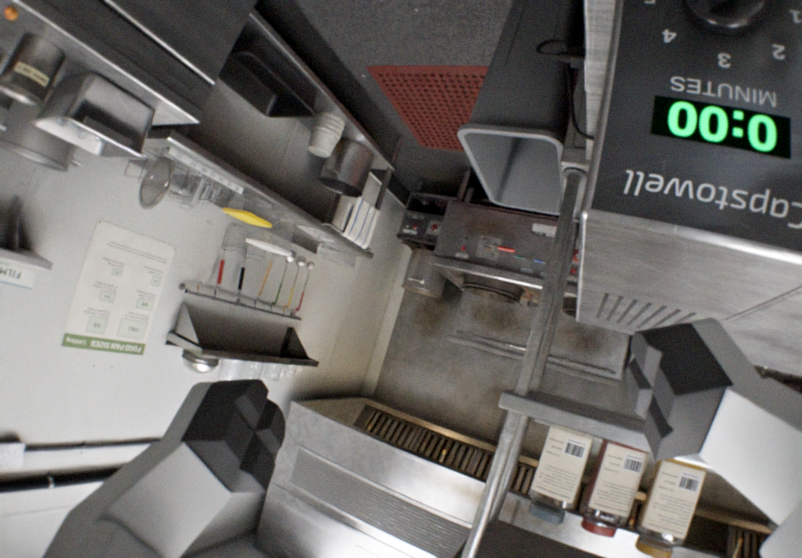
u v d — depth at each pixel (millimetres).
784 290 183
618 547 1859
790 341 277
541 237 2638
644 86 189
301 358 2731
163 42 906
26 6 593
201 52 1013
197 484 68
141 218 1681
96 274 1535
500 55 1047
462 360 3661
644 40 193
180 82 988
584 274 290
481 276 2910
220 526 2506
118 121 936
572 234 992
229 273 2234
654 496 656
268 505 2663
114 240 1581
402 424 3557
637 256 216
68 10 676
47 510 1418
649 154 181
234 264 2253
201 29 989
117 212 1569
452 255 2840
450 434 3368
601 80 492
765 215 156
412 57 1906
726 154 167
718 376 53
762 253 156
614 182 185
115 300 1639
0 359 1212
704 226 166
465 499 2211
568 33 1001
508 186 1449
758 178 159
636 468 704
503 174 1443
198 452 67
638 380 69
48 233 1318
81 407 1554
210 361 1928
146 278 1764
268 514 2648
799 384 2297
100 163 1448
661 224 174
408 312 3955
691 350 59
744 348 364
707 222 165
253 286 2426
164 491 62
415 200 3525
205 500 69
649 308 330
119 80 883
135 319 1749
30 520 1344
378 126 2766
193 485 67
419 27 1674
